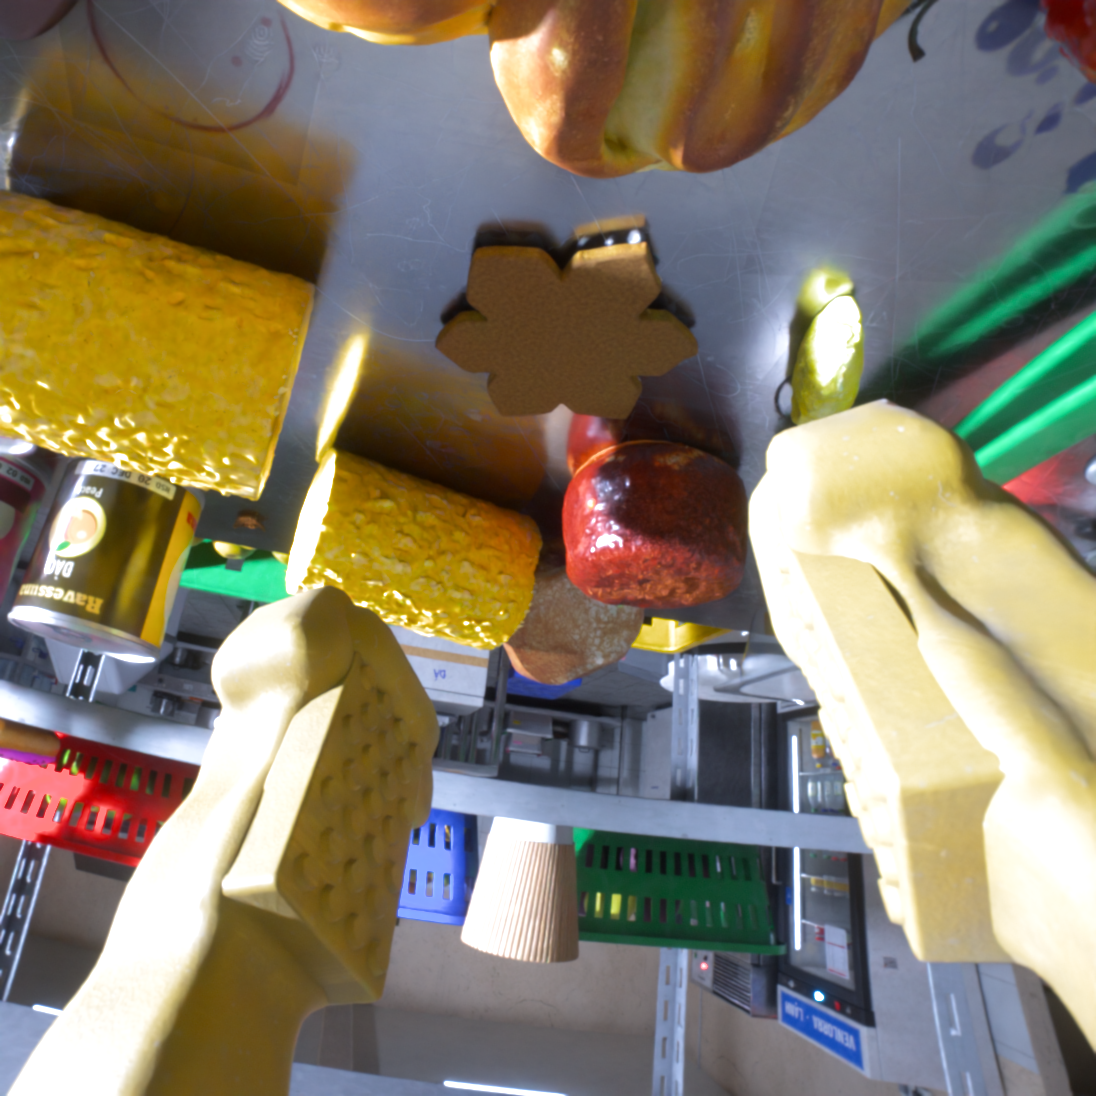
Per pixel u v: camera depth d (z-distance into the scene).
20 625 0.398
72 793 0.588
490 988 5.049
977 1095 0.421
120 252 0.191
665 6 0.102
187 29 0.153
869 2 0.095
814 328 0.207
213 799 0.059
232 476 0.213
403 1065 3.854
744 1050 3.928
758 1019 3.874
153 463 0.211
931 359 0.213
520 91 0.118
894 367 0.221
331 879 0.050
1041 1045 2.339
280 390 0.197
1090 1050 5.131
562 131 0.122
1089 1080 5.038
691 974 3.576
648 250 0.190
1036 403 0.196
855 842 0.495
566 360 0.242
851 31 0.100
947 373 0.218
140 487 0.399
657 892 0.594
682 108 0.114
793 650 0.060
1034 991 2.417
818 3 0.094
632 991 5.098
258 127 0.179
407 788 0.069
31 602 0.361
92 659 0.980
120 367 0.187
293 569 0.353
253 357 0.195
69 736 0.617
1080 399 0.172
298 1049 3.843
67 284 0.181
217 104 0.173
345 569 0.317
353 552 0.315
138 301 0.186
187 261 0.198
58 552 0.373
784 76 0.109
